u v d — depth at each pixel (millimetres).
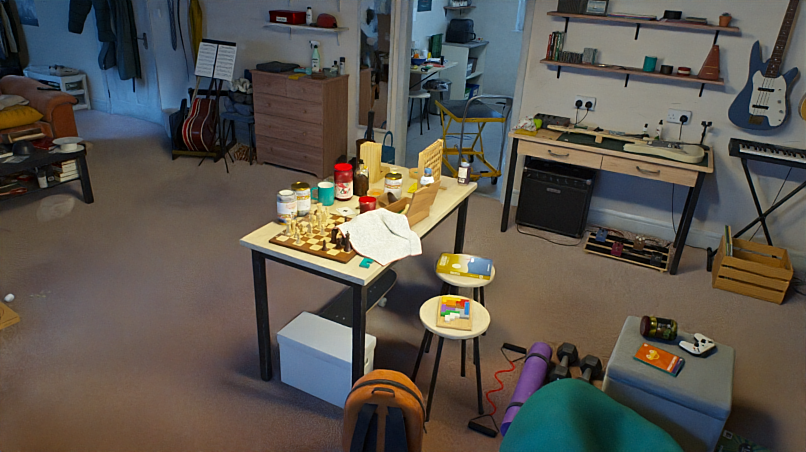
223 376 2590
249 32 5350
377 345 2861
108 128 6181
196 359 2691
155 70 6125
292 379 2536
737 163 3789
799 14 3343
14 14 7000
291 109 4895
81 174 4191
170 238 3834
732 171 3821
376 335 2938
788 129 3579
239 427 2311
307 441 2262
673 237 4151
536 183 4119
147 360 2667
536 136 3801
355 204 2643
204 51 4891
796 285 3640
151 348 2750
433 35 7080
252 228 4039
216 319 2998
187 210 4274
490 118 4821
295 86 4786
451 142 6305
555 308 3258
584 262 3803
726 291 3530
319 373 2431
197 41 5533
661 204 4122
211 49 4856
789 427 2452
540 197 4143
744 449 2322
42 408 2349
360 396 1931
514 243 4019
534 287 3466
